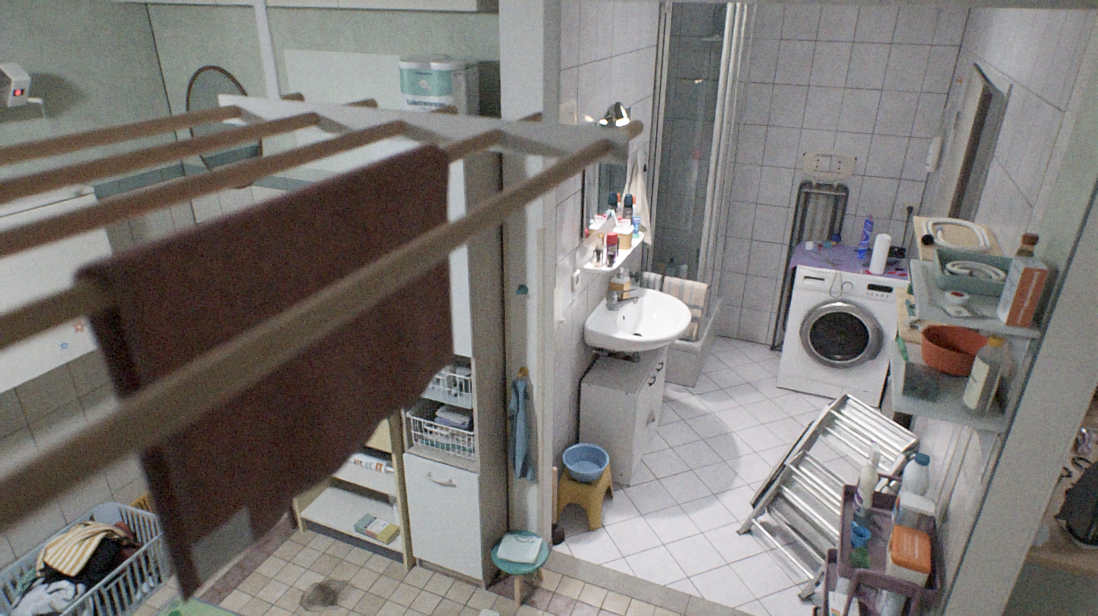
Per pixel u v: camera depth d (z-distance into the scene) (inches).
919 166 159.84
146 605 110.24
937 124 155.09
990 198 93.19
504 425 108.57
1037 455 66.38
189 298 18.73
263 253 20.87
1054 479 66.65
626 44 123.88
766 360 184.33
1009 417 67.45
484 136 33.74
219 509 21.07
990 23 117.87
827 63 158.87
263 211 21.03
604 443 135.59
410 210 27.94
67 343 99.31
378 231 26.23
